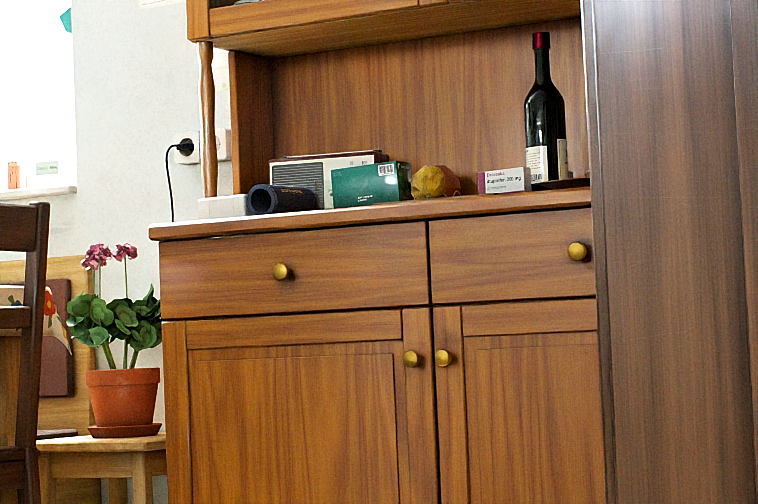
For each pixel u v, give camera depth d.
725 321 1.055
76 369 3.934
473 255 3.057
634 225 1.084
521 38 3.467
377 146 3.611
